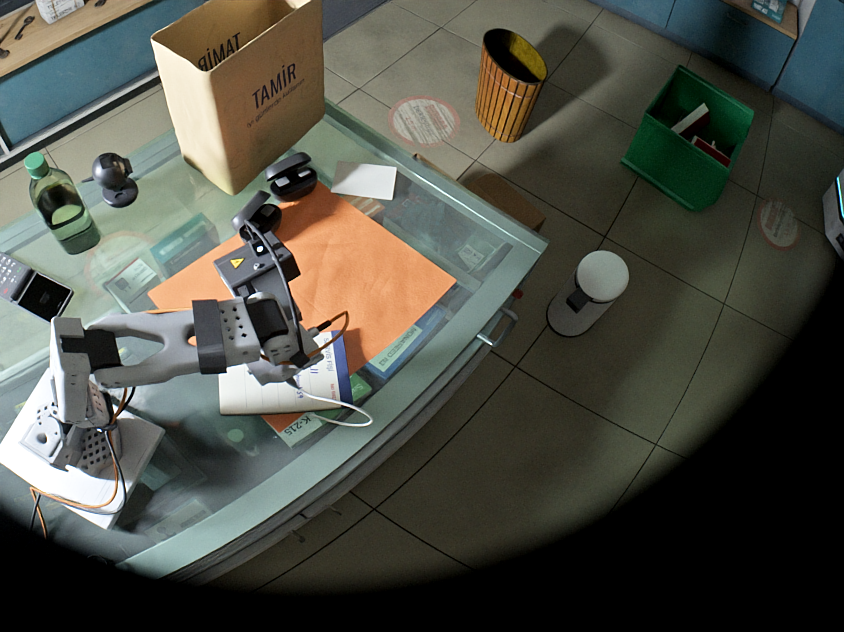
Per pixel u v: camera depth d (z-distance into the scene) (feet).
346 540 2.618
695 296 4.103
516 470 3.021
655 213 5.204
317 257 2.084
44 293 1.835
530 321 4.392
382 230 2.181
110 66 6.878
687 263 4.500
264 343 1.149
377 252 2.090
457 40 8.301
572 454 3.014
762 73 6.418
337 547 2.555
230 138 2.181
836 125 5.374
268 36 2.163
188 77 2.053
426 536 2.575
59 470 1.150
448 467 3.185
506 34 6.663
